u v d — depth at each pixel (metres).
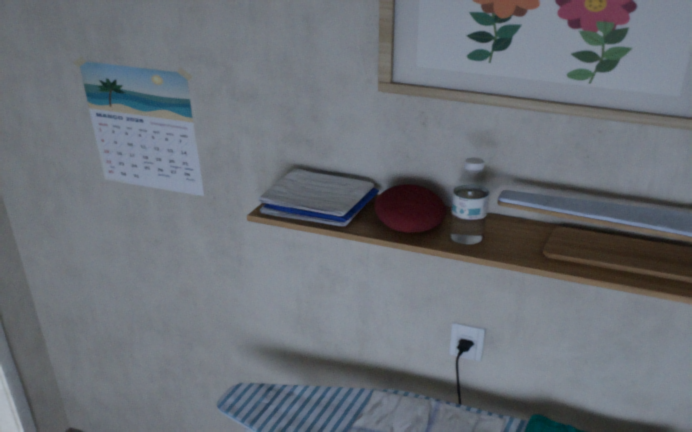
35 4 1.993
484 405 2.212
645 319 1.879
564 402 2.106
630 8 1.503
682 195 1.681
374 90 1.797
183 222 2.228
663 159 1.652
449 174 1.848
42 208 2.400
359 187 1.877
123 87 2.040
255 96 1.916
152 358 2.615
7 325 2.593
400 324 2.156
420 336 2.155
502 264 1.687
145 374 2.676
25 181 2.361
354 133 1.877
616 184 1.719
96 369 2.758
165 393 2.696
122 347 2.639
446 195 1.882
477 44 1.644
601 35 1.548
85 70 2.052
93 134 2.165
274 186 1.882
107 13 1.933
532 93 1.661
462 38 1.648
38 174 2.325
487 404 2.206
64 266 2.514
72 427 3.018
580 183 1.746
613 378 2.007
